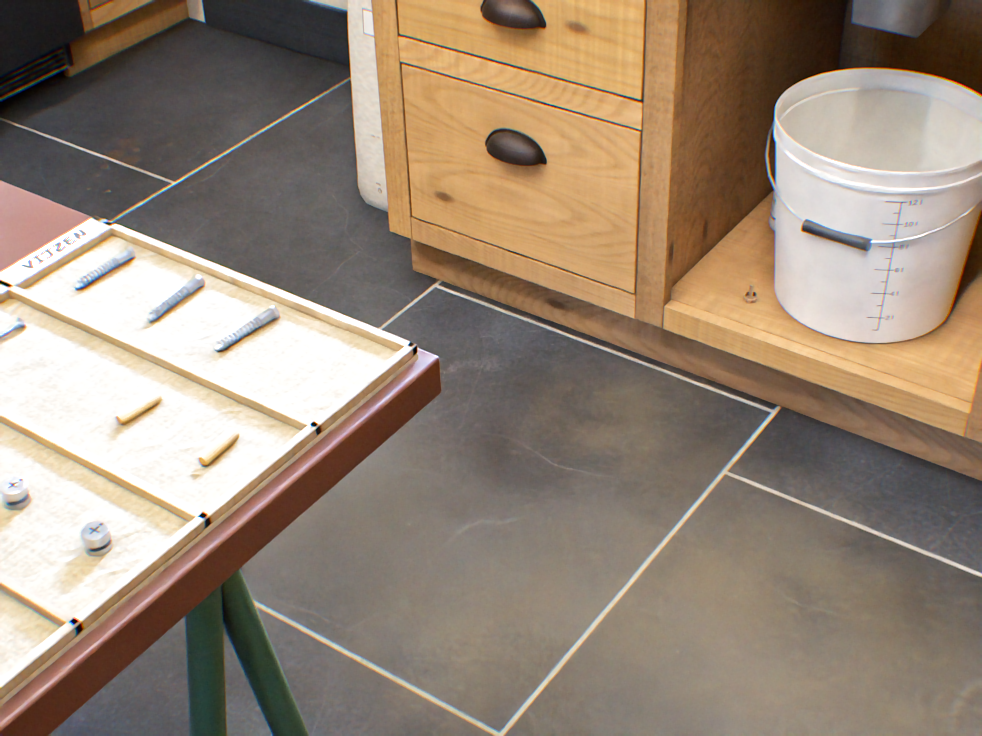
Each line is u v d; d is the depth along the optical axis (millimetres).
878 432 1981
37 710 698
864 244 1820
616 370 2140
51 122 2837
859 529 1856
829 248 1864
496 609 1765
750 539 1848
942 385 1862
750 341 1965
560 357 2170
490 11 1902
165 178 2644
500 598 1780
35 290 971
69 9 2820
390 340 901
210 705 930
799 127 1989
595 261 2055
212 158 2697
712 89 1952
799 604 1756
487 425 2048
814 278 1911
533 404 2082
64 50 2923
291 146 2725
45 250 997
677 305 2024
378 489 1947
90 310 950
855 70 1982
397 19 2040
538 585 1795
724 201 2118
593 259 2056
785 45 2115
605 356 2169
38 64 2964
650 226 1963
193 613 894
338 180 2616
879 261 1845
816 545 1836
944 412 1837
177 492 804
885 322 1910
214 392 875
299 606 1779
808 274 1916
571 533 1868
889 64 2277
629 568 1814
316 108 2847
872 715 1618
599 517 1890
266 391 874
